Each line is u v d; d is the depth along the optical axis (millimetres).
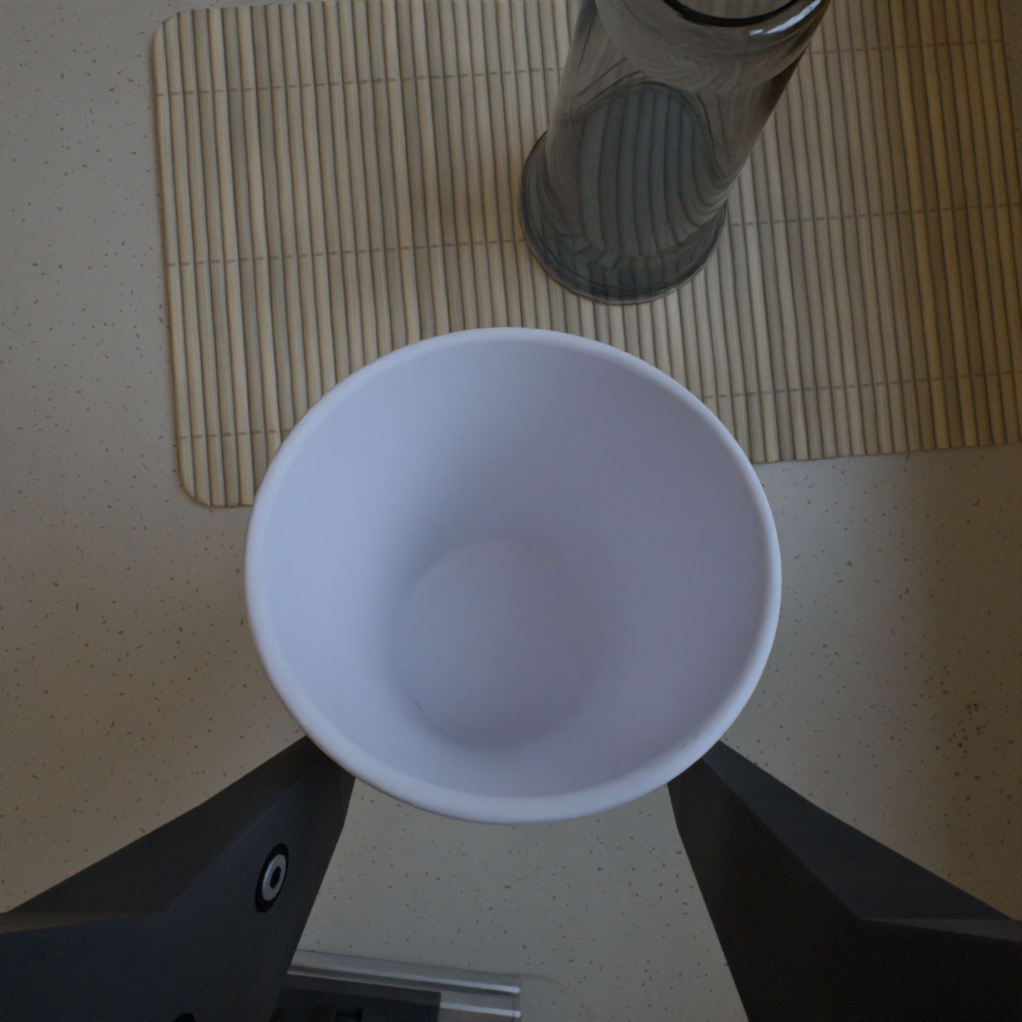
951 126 270
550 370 124
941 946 51
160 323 263
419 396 124
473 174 265
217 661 258
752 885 81
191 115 263
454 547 175
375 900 256
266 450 258
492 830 258
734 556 106
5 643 257
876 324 266
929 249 268
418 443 134
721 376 264
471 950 256
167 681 258
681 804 103
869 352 266
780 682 263
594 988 257
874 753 263
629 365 116
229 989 73
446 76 266
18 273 262
